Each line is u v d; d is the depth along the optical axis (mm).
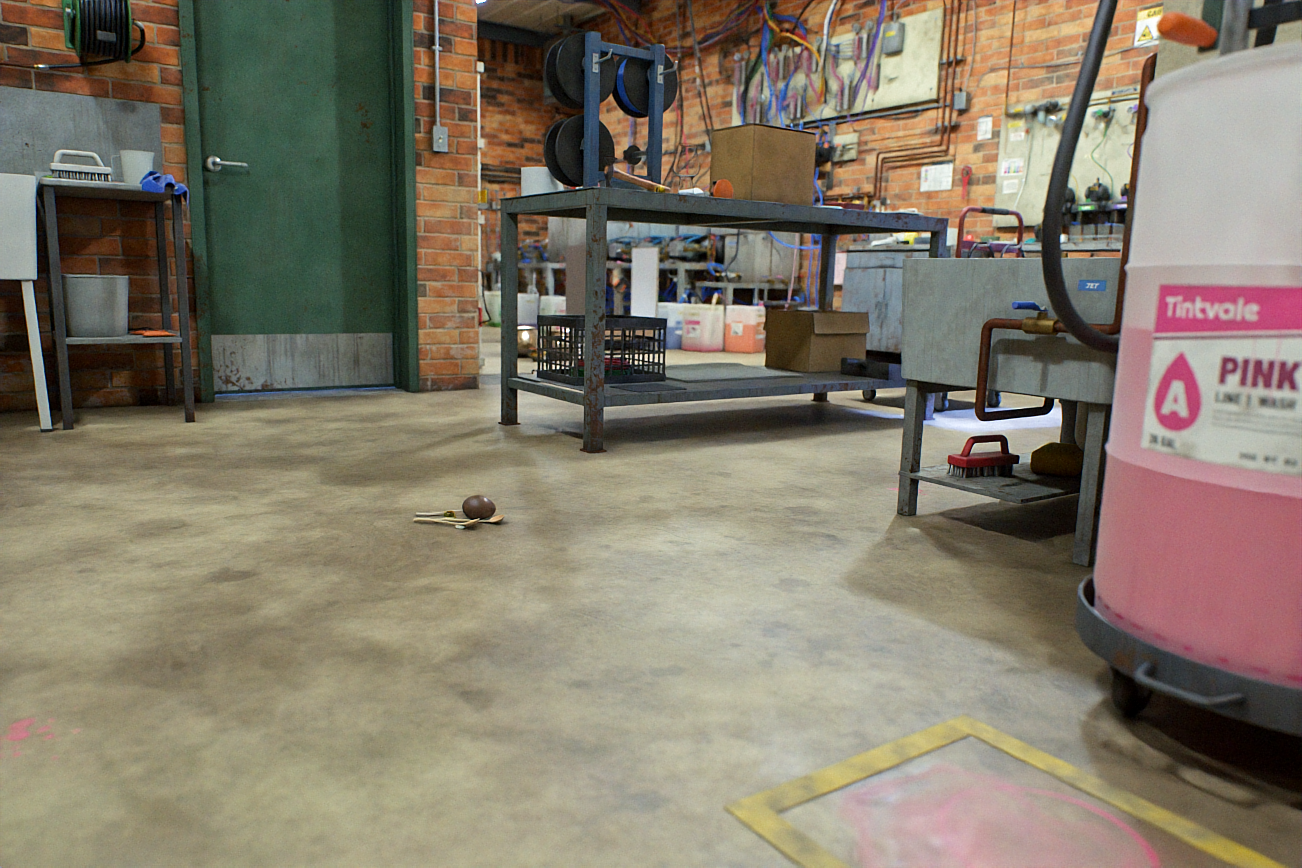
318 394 4279
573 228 9342
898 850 949
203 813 982
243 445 3031
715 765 1106
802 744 1162
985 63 6493
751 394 3415
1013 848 957
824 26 7522
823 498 2493
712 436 3439
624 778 1072
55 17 3472
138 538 1967
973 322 2088
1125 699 1240
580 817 992
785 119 8126
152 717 1188
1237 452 1021
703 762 1112
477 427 3506
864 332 4112
